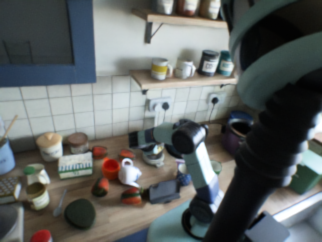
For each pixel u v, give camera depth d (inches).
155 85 38.49
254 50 7.58
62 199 34.41
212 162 43.40
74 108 42.34
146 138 23.70
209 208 21.43
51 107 40.14
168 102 50.91
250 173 9.52
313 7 6.65
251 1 8.21
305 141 8.22
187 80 42.10
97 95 42.95
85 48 26.26
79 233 30.58
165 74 40.45
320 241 44.52
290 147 8.29
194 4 35.19
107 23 36.50
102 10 35.05
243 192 10.44
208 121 63.58
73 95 40.71
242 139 46.41
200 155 20.67
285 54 6.58
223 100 59.62
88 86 41.04
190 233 24.41
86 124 45.65
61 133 44.16
